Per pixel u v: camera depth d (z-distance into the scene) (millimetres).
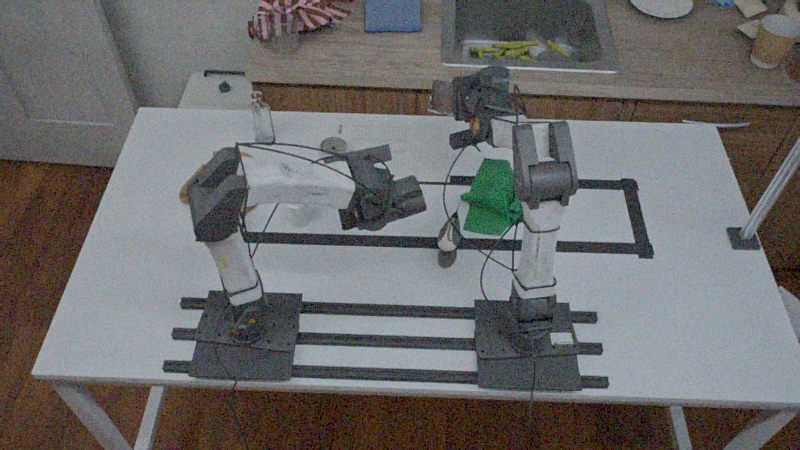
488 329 1363
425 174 1680
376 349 1374
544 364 1326
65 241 2565
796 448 2080
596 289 1469
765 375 1343
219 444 2077
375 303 1443
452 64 1837
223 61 2552
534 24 2117
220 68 2578
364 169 1132
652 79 1808
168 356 1361
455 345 1358
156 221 1581
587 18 2050
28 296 2409
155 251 1526
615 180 1672
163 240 1546
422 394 1362
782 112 1861
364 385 1324
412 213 1198
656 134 1777
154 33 2474
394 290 1464
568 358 1335
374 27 1922
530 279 1215
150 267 1498
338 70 1823
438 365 1352
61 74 2457
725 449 1591
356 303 1419
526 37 2151
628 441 2091
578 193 1645
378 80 1822
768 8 2020
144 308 1432
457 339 1367
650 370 1348
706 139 1766
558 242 1549
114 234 1556
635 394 1316
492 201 1554
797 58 1868
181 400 2166
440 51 1878
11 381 2203
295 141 1752
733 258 1524
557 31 2130
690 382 1333
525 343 1302
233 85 2412
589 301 1450
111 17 2432
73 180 2763
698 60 1860
